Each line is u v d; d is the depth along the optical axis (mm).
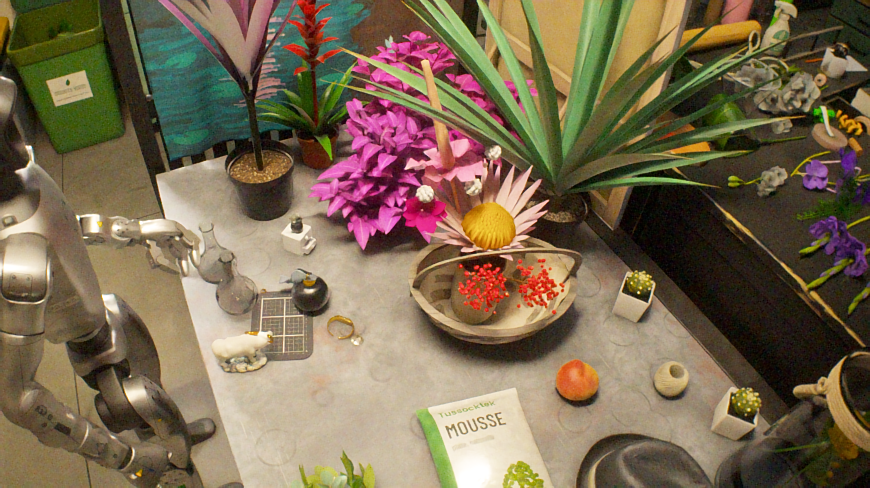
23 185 757
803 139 1291
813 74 1584
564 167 1088
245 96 1232
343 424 1011
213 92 1481
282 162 1396
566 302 1062
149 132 1481
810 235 1026
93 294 869
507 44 1210
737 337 1138
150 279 2077
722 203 1103
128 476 842
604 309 1200
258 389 1064
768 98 1340
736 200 1111
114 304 1134
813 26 4121
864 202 1093
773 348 1042
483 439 930
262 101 1422
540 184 1199
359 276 1281
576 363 1018
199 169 1565
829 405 625
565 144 1140
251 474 932
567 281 1127
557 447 964
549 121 997
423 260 1165
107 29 1254
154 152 1526
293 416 1022
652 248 1349
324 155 1531
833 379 636
